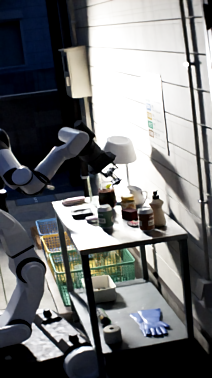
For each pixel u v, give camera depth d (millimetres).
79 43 4701
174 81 2681
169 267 3333
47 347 3102
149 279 3879
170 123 2856
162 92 2884
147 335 3020
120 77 3628
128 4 3147
